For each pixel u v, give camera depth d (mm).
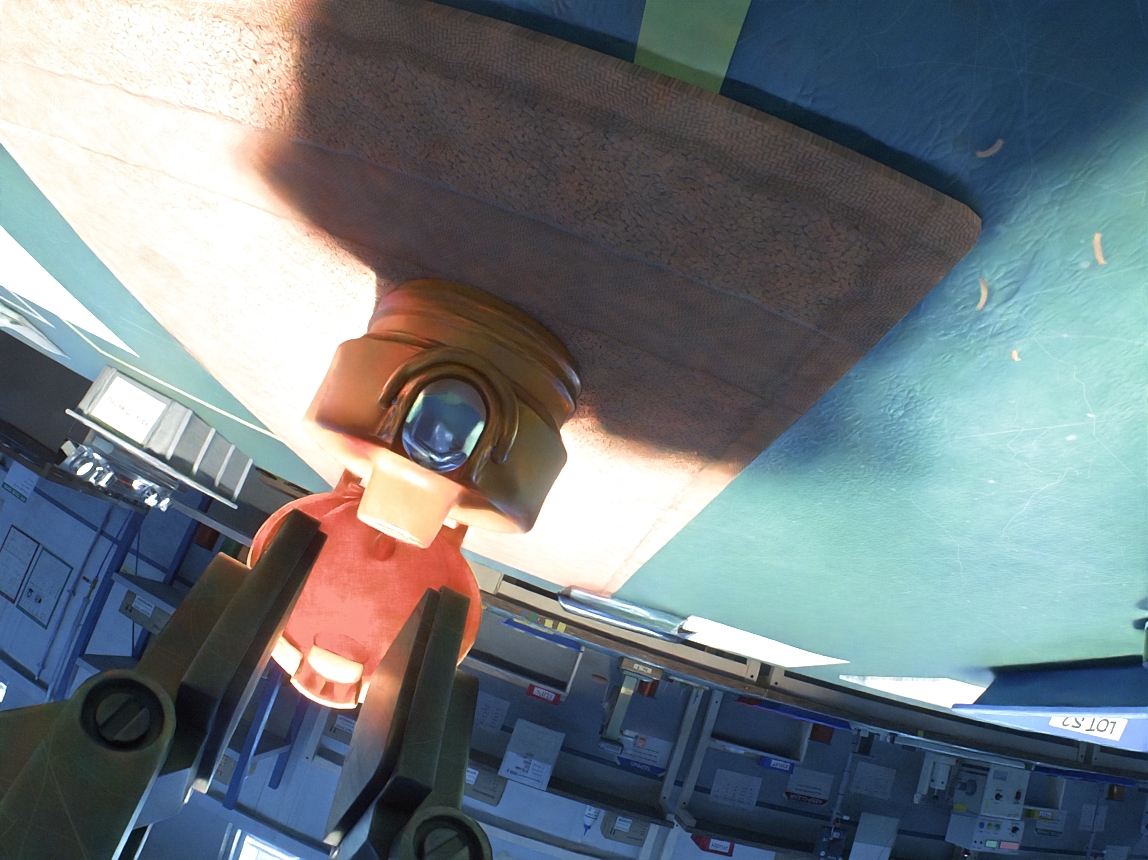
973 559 202
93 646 1952
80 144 121
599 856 2201
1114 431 112
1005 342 101
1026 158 69
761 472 188
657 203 94
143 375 428
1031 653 311
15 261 260
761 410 146
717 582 360
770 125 75
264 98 93
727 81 74
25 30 82
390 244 128
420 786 66
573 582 550
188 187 128
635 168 89
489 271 127
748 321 116
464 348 128
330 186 114
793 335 115
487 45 74
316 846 1941
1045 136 65
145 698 53
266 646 67
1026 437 125
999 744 2040
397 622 157
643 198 94
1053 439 123
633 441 190
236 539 1915
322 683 116
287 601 75
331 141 100
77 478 1227
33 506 2054
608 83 76
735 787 2424
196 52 84
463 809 2153
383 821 65
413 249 127
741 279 105
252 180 119
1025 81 60
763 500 210
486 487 123
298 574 80
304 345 207
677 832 2253
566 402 151
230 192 125
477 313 132
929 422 133
